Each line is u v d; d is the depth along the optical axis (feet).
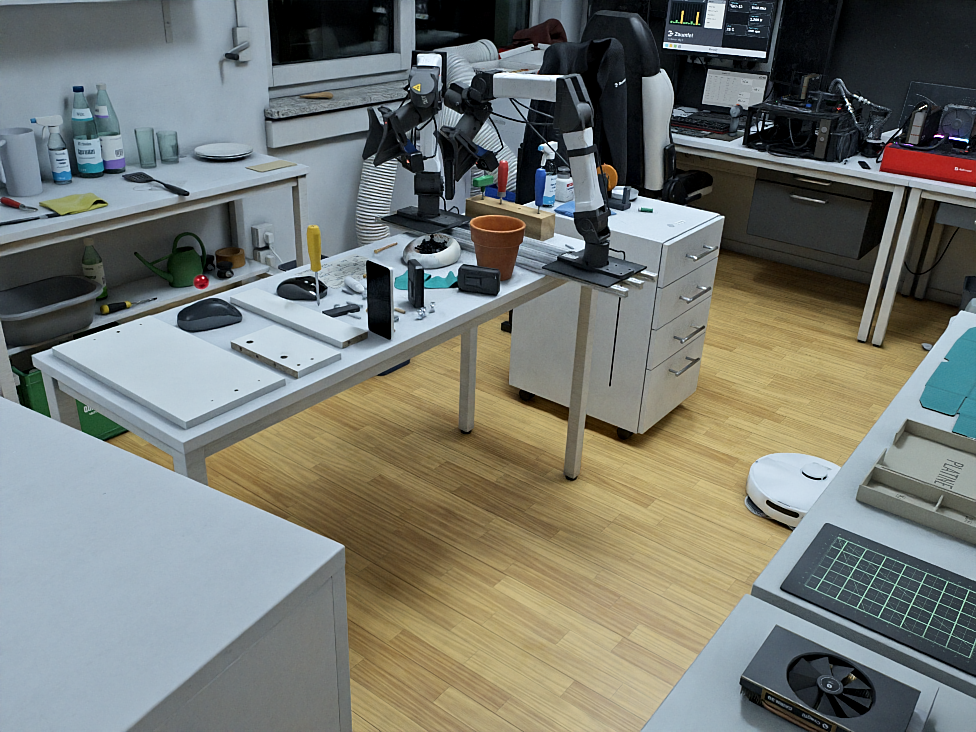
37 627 2.843
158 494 3.525
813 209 12.869
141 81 9.898
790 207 13.068
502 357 11.772
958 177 11.367
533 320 10.066
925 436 4.694
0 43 8.600
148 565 3.138
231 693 2.896
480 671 6.774
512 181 12.724
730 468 9.526
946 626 3.390
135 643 2.799
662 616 7.405
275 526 3.371
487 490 8.967
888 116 13.811
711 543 8.328
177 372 5.423
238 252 11.230
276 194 11.951
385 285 5.924
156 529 3.324
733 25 14.330
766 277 15.001
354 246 13.482
